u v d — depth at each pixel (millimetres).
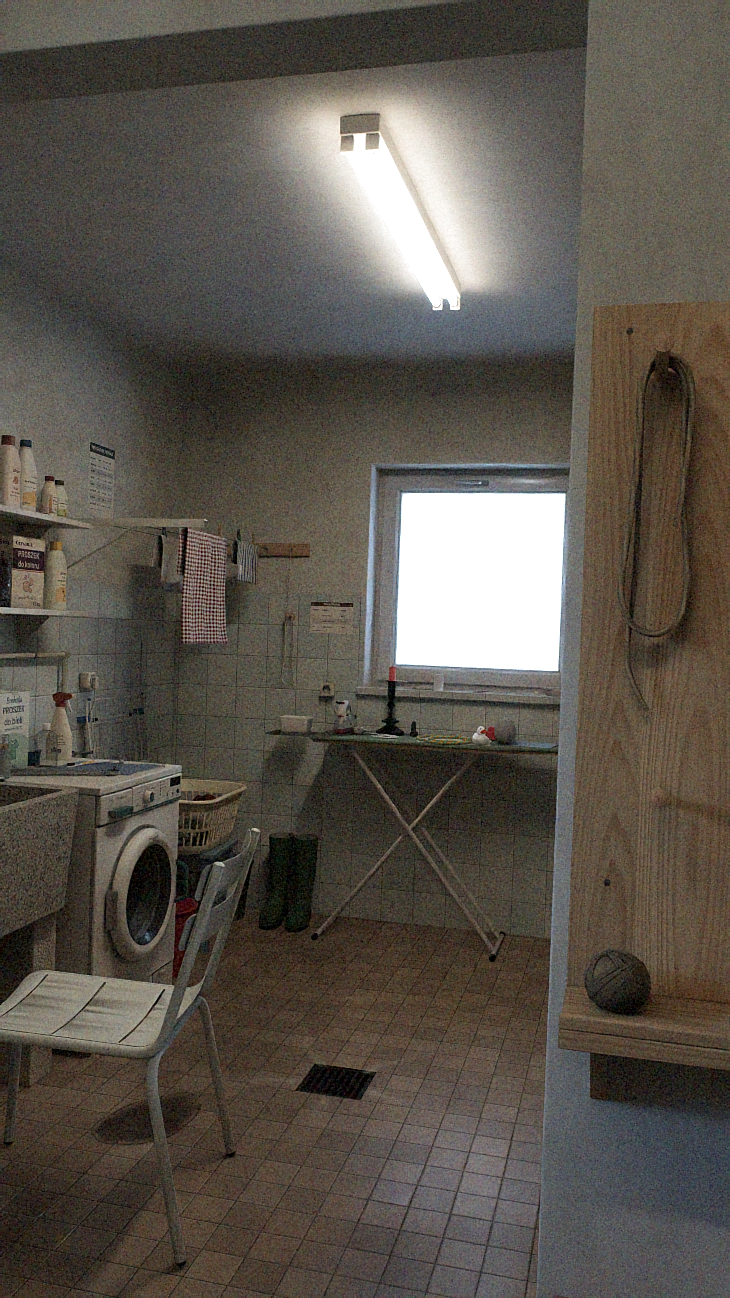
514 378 4676
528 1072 3229
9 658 3659
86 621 4246
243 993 3829
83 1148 2665
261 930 4629
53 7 1313
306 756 4932
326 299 3849
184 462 5067
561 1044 1025
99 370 4266
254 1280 2154
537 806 4671
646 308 1127
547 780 4659
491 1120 2901
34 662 3886
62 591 3805
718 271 1124
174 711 5093
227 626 5022
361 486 4853
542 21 1220
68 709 4137
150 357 4707
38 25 1319
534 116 2435
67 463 4055
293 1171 2591
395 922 4834
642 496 1130
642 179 1142
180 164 2760
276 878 4788
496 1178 2593
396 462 4812
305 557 4923
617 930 1141
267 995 3818
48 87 1414
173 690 5090
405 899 4823
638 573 1132
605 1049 1014
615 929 1142
